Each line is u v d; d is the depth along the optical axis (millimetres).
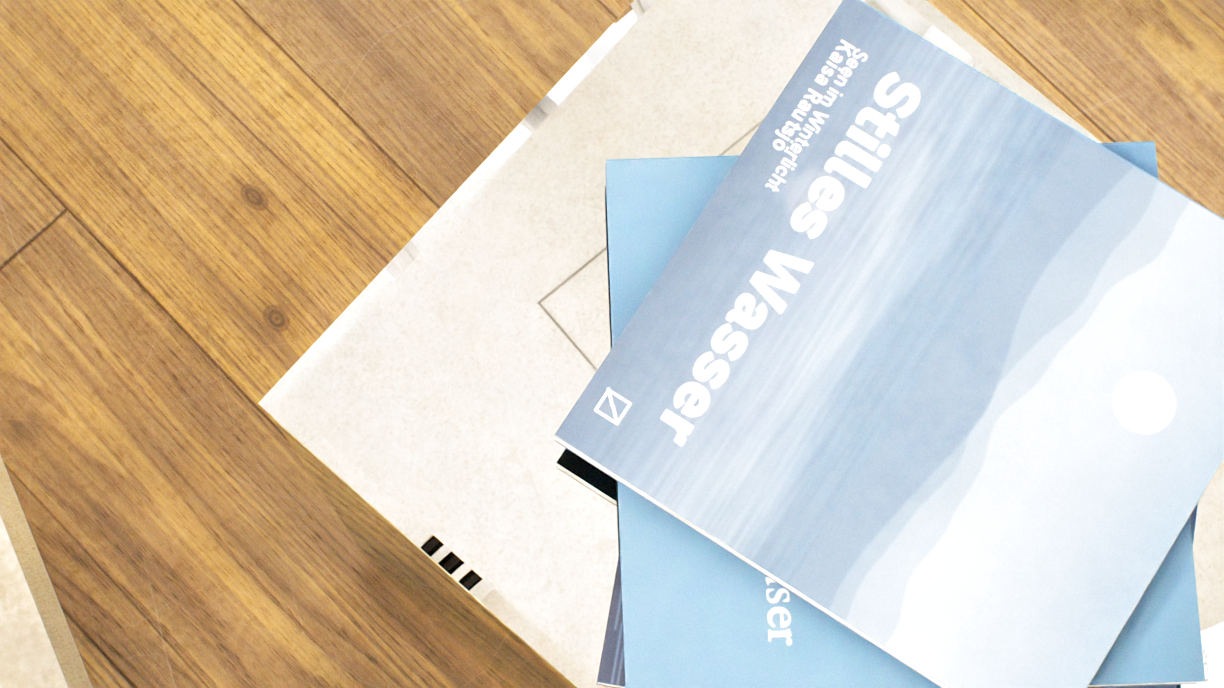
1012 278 897
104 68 1427
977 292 895
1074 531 875
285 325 1392
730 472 880
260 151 1416
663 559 885
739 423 884
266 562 1361
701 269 897
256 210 1408
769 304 894
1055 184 905
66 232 1405
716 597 882
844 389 887
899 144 908
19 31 1433
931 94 913
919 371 889
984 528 875
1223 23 1434
